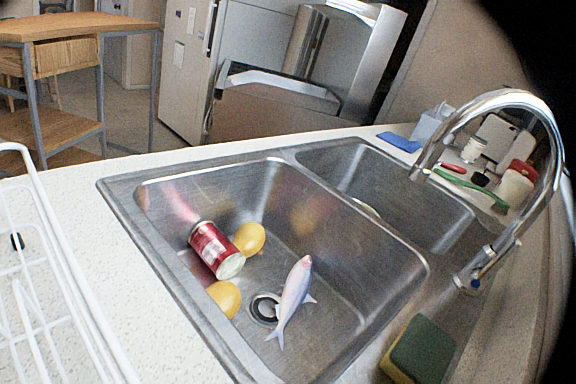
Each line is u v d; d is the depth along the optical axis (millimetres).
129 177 478
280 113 1500
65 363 245
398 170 842
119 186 454
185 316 310
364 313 606
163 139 2656
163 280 336
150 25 1640
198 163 562
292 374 484
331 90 1675
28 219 362
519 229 366
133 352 269
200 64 2149
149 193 495
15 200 382
